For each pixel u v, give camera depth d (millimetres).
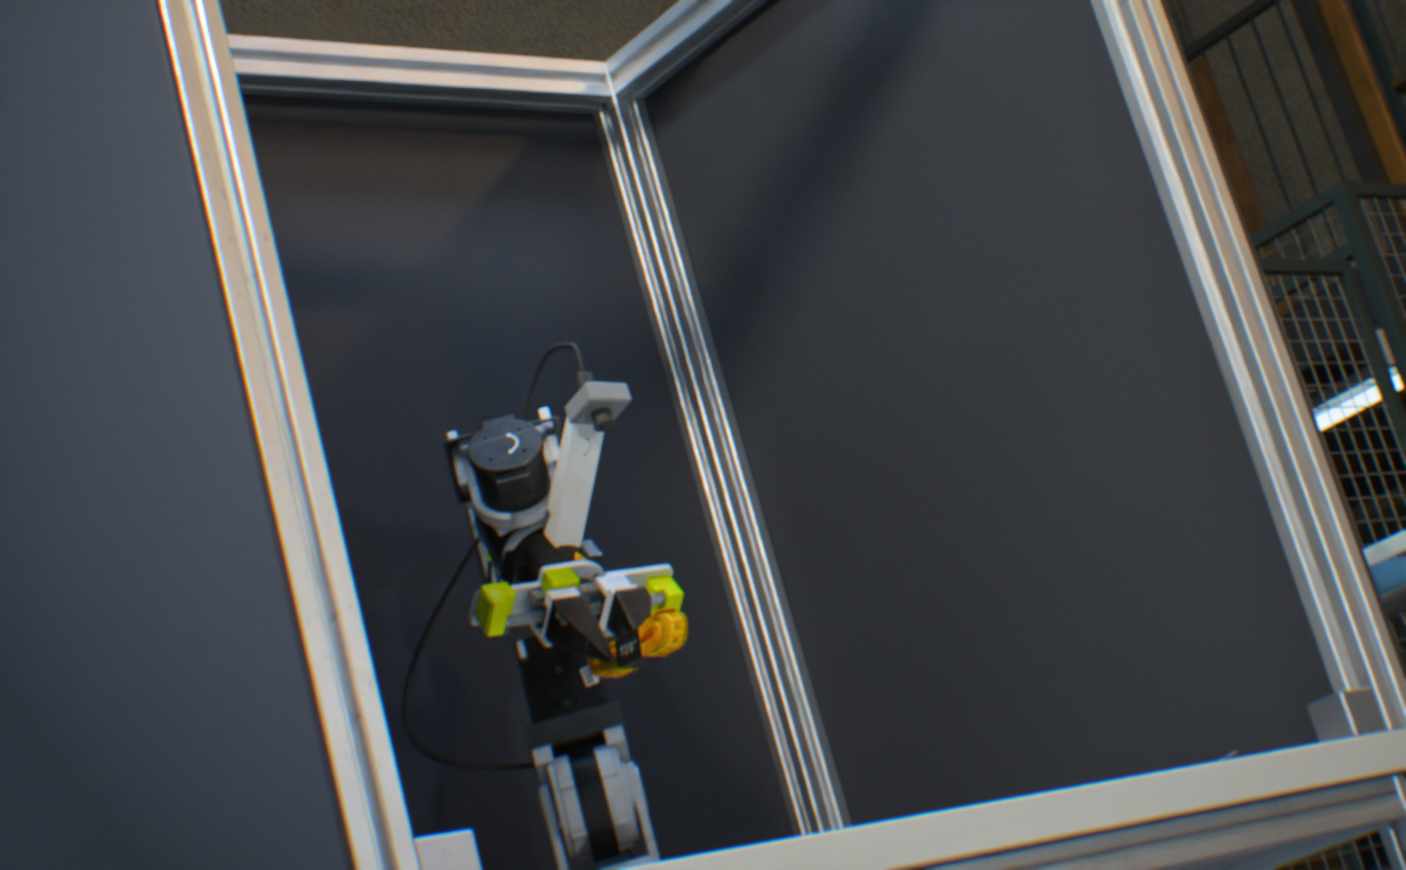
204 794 1574
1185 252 2239
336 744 1496
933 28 2515
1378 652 2121
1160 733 2297
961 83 2487
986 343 2455
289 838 1507
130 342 1650
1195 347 2280
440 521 2468
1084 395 2369
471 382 2561
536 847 2380
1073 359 2379
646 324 2735
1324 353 7770
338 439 2437
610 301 2718
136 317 1645
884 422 2548
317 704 1499
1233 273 2211
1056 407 2392
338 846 1472
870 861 1698
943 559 2488
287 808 1509
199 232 1594
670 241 2758
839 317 2596
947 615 2482
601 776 2179
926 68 2520
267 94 2555
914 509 2516
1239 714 2237
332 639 1534
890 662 2534
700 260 2746
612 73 2798
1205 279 2226
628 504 2617
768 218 2674
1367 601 2132
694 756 2533
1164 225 2308
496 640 2449
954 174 2490
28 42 1756
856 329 2579
